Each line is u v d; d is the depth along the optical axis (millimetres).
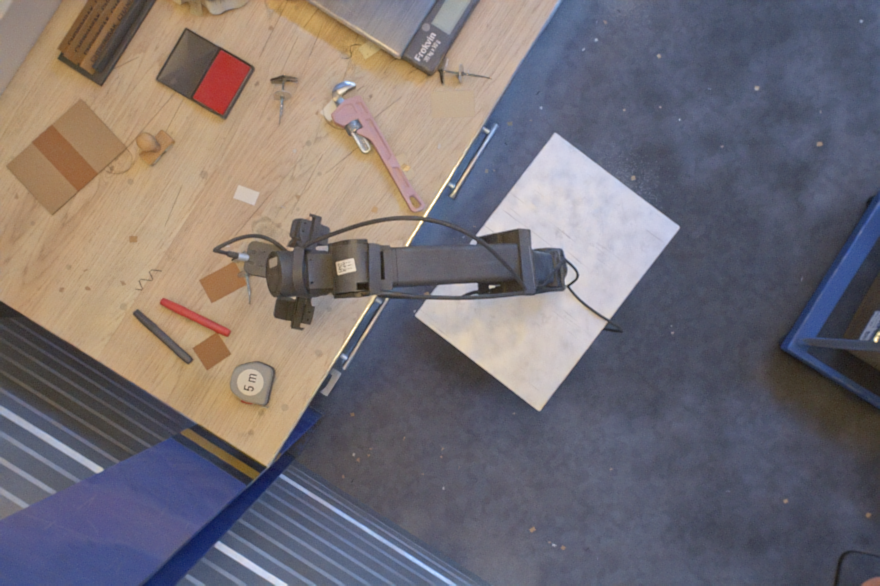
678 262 2291
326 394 2277
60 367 1868
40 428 1497
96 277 1389
